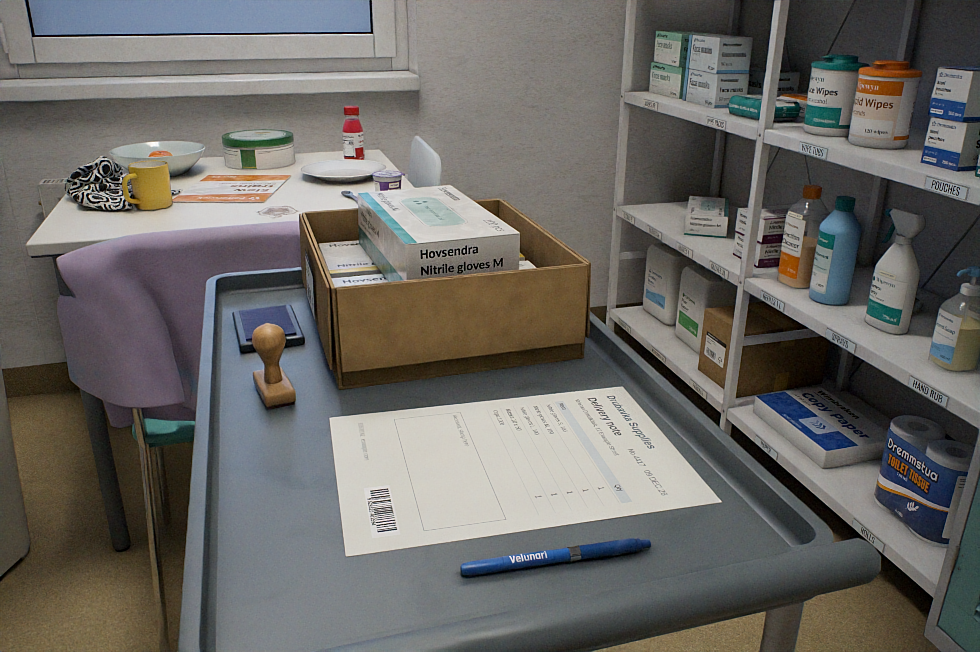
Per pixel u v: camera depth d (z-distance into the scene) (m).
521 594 0.548
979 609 1.375
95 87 2.243
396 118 2.552
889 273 1.736
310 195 1.884
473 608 0.535
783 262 2.044
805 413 2.116
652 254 2.820
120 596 1.704
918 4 1.954
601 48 2.659
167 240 1.263
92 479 2.109
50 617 1.645
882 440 1.990
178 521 1.947
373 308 0.797
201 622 0.492
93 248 1.247
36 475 2.123
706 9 2.714
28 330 2.468
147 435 1.436
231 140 2.120
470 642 0.386
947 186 1.455
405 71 2.608
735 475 0.672
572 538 0.604
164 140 2.381
